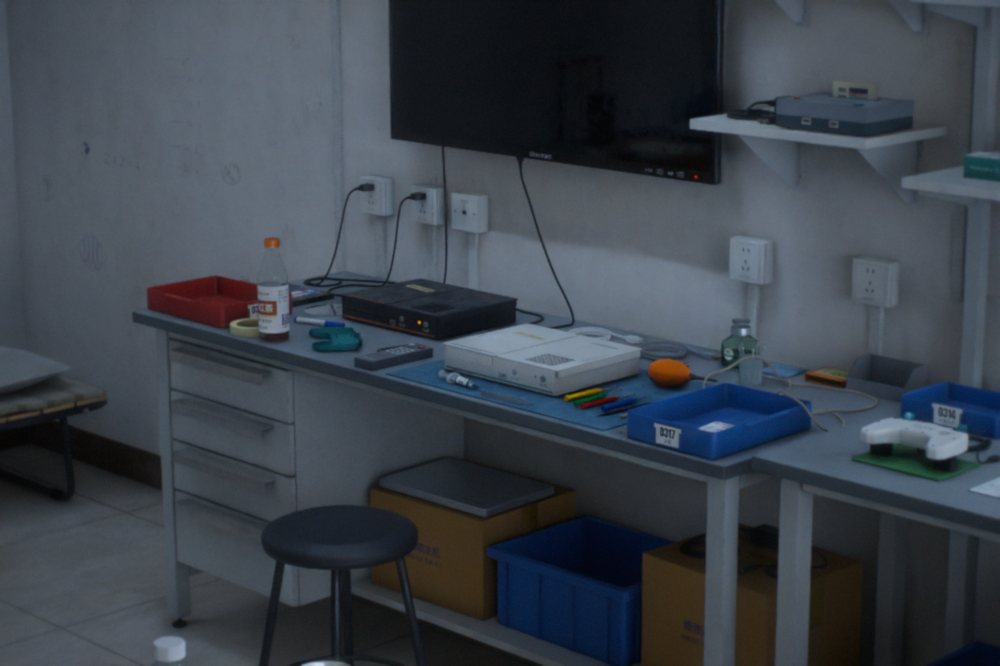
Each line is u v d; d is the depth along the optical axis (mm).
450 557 4372
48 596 4997
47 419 5535
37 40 5895
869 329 4004
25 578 5120
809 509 3441
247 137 5283
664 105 4165
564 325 4457
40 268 6082
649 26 4158
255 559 4525
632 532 4380
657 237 4352
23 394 5622
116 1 5591
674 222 4311
